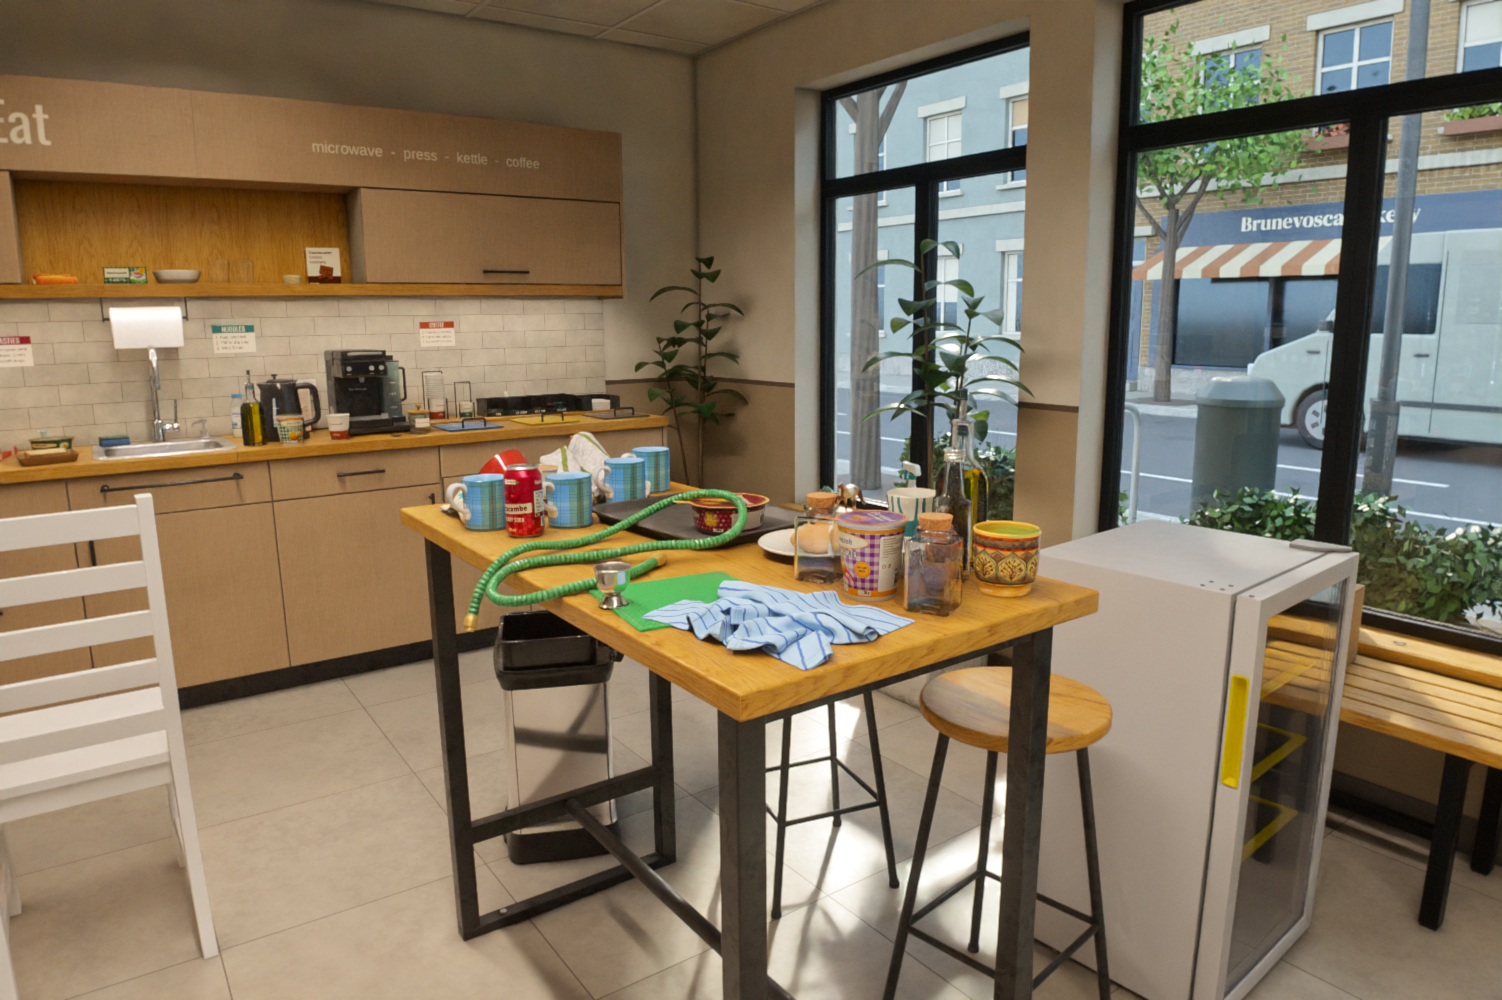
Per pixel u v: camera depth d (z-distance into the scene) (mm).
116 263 3360
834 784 2449
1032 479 3266
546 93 4212
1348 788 2506
